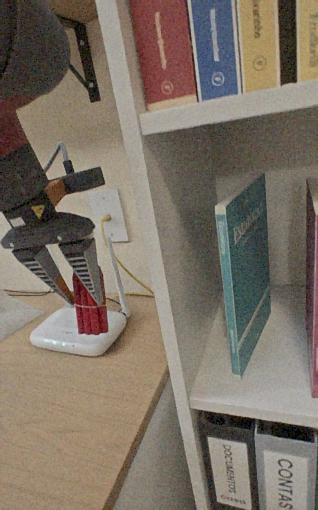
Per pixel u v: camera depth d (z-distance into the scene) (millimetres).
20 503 367
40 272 468
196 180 478
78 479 382
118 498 387
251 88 274
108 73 604
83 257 411
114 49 274
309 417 370
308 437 546
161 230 344
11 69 224
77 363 580
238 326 412
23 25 217
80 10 515
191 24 271
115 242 759
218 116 272
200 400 419
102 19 267
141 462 448
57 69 265
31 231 407
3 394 539
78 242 400
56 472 395
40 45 238
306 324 498
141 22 278
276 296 606
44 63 248
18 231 399
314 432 410
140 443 437
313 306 346
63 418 471
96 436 432
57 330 636
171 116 285
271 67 263
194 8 265
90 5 503
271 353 473
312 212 339
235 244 382
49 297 846
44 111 682
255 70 267
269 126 532
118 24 265
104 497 357
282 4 461
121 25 267
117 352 589
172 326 379
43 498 368
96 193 713
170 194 372
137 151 305
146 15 273
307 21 238
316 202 334
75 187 444
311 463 410
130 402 476
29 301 845
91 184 431
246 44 262
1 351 657
